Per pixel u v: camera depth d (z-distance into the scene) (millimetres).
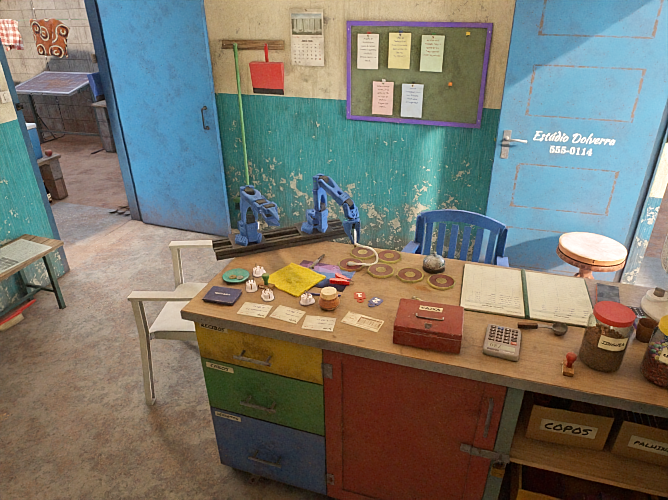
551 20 2639
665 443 1442
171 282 3475
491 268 1831
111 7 3471
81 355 2785
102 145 6424
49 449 2207
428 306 1513
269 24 3332
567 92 2779
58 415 2387
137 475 2089
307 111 3537
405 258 1923
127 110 3839
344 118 3475
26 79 6970
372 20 3115
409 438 1605
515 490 1755
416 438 1595
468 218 2444
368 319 1572
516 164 3052
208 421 2354
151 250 3903
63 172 5639
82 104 6860
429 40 3036
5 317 3012
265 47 3360
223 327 1602
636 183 2903
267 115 3650
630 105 2721
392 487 1748
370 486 1784
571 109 2815
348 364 1538
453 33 2992
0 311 3127
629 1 2496
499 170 3099
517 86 2843
